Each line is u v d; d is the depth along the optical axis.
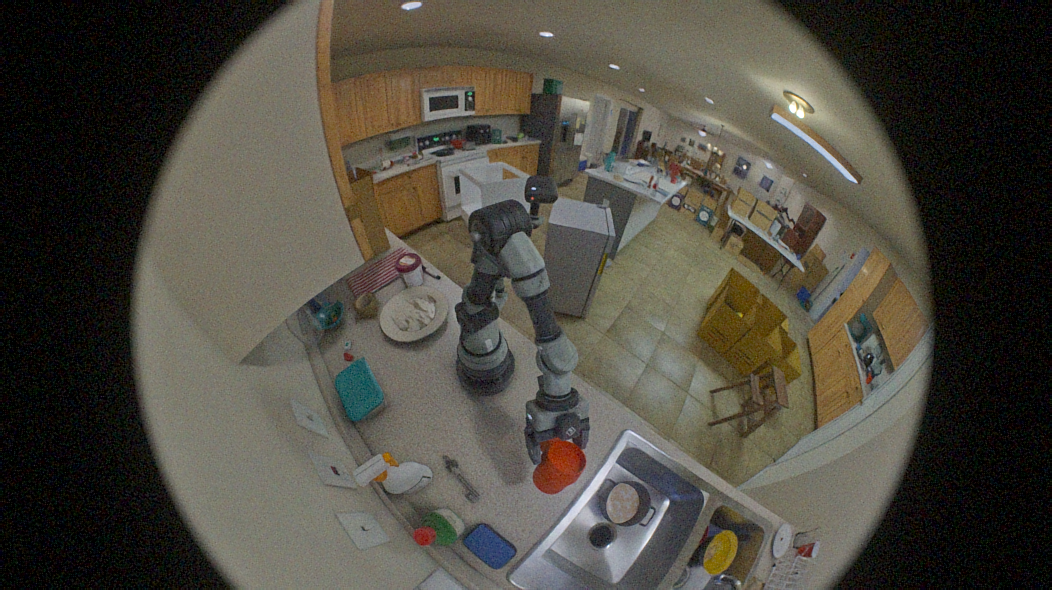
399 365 0.709
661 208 4.235
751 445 1.365
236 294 0.157
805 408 1.535
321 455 0.302
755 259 3.638
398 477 0.376
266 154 0.113
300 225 0.211
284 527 0.095
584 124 3.422
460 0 0.529
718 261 3.185
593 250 1.570
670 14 0.412
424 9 0.549
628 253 2.887
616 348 1.940
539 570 0.380
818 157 1.040
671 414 1.582
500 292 0.711
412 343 0.767
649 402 1.644
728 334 1.820
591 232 1.468
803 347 2.170
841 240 1.897
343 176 0.227
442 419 0.621
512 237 0.272
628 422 0.656
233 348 0.170
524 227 0.281
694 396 1.682
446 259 2.498
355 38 0.614
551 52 2.047
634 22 0.690
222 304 0.137
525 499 0.506
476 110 2.439
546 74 2.933
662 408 1.614
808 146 1.038
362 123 1.532
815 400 1.561
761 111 1.222
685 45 0.756
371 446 0.534
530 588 0.344
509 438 0.608
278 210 0.171
